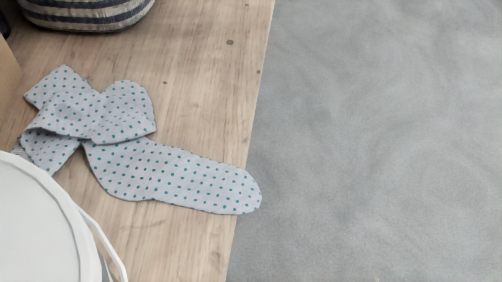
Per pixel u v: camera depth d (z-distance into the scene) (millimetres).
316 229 746
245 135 509
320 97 864
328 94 870
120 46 542
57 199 246
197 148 494
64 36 540
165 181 464
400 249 750
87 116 483
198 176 477
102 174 464
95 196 455
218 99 525
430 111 884
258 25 583
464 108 899
